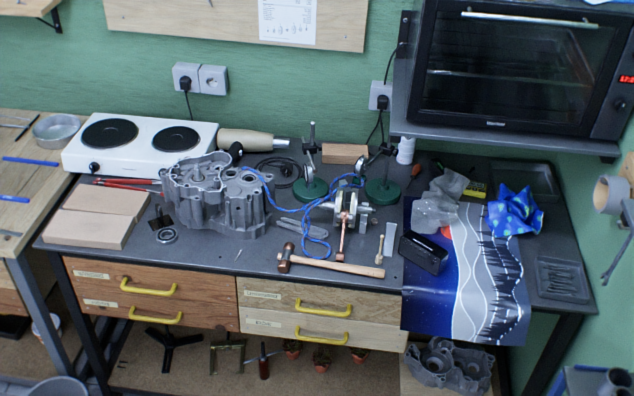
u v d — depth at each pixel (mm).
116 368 2177
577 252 1702
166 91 2052
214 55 1936
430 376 2095
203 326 1824
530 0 1322
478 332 1581
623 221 1091
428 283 1580
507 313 1536
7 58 2043
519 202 1755
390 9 1762
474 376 2131
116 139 1913
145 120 2025
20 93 2136
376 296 1631
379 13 1774
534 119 1500
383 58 1867
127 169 1862
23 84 2108
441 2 1327
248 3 1773
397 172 1966
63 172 1898
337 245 1686
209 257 1631
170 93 2055
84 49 1982
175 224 1729
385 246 1675
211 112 2086
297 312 1722
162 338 2283
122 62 1997
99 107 2133
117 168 1866
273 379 2167
